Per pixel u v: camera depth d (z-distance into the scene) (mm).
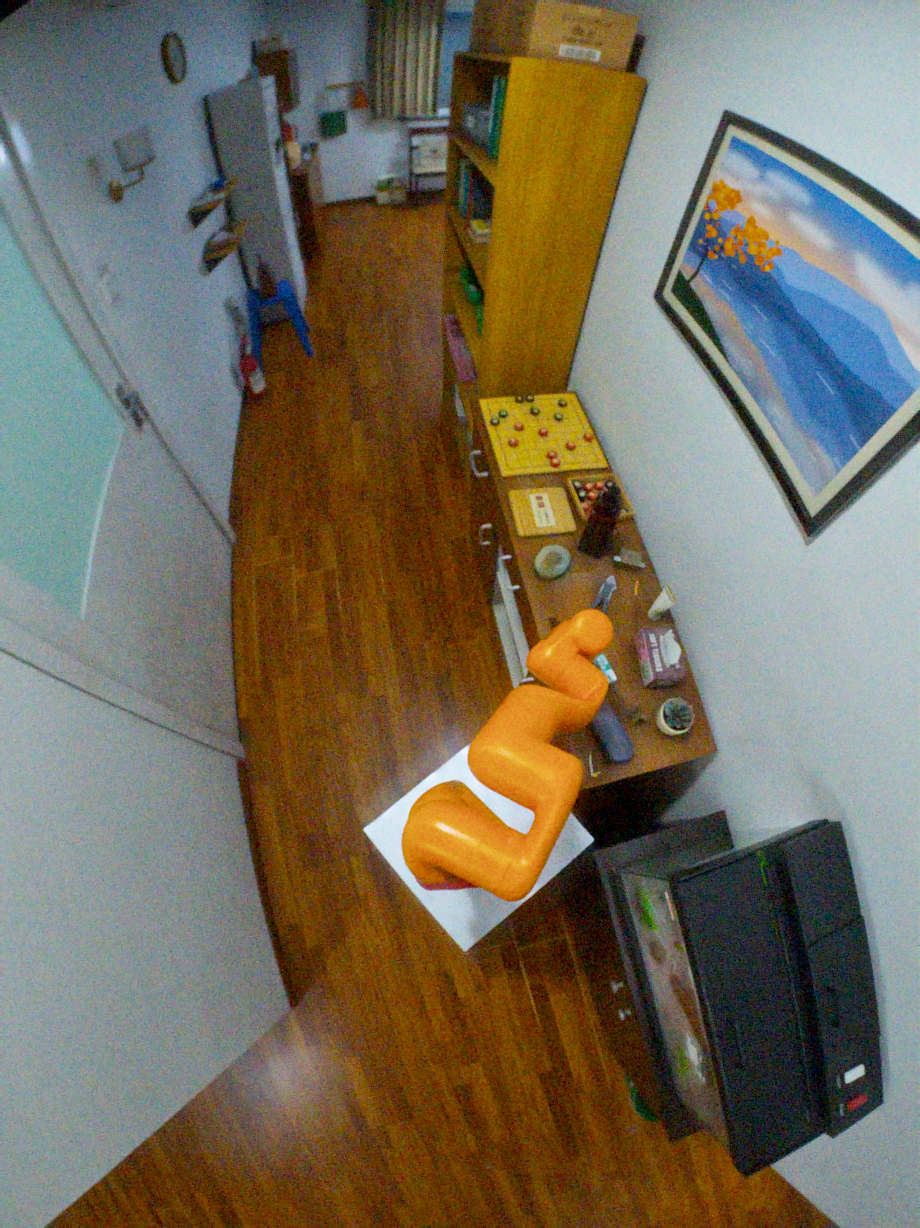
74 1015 511
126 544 1001
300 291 2168
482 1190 1413
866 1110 602
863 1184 661
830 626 694
